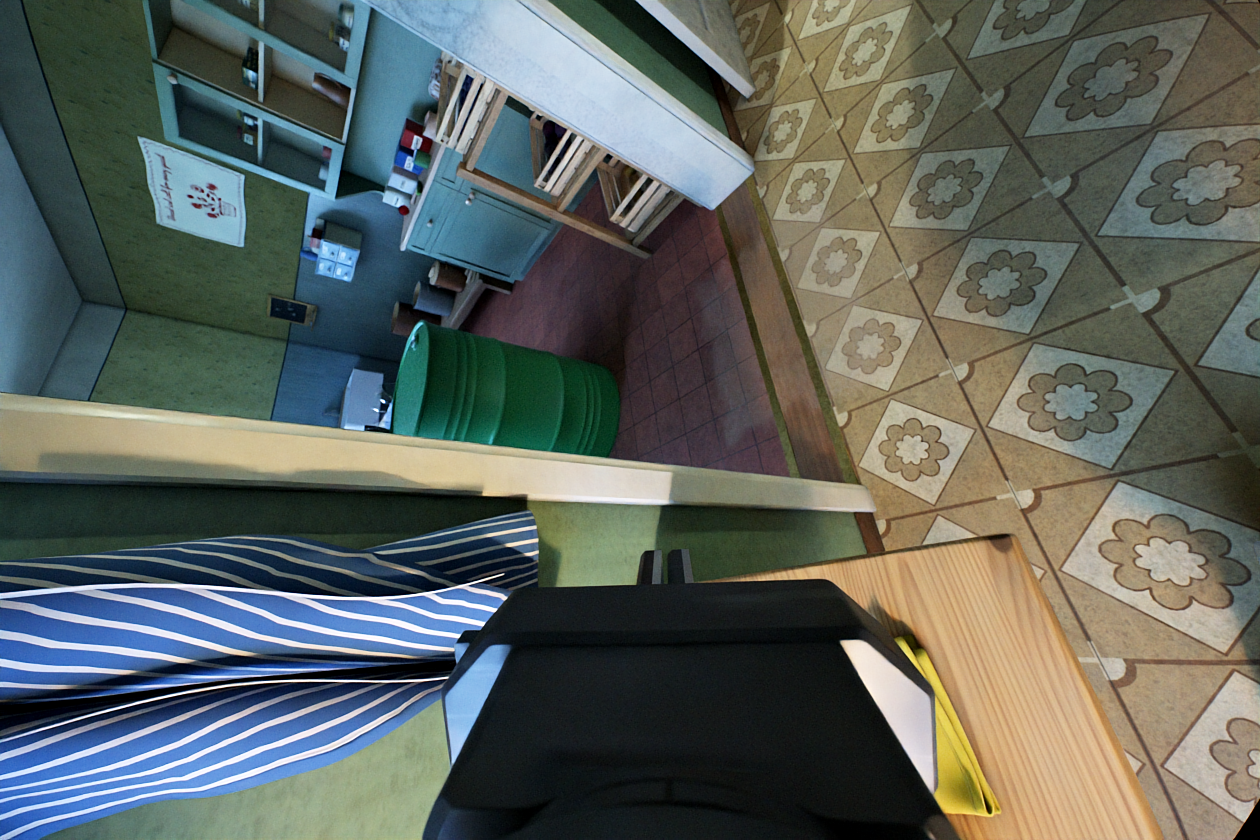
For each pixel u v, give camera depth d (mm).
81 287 3580
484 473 572
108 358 3654
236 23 1963
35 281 3071
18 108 2437
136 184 2871
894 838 65
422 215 2735
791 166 1563
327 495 476
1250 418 745
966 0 1195
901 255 1217
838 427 1281
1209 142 827
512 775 76
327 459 475
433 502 538
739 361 1614
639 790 65
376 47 2312
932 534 1059
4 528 349
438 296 3715
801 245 1479
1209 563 755
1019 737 331
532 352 2044
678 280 1957
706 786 64
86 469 372
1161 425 816
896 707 103
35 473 357
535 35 1221
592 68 1311
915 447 1117
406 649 402
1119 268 888
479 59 1258
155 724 311
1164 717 767
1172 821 743
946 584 377
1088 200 940
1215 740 723
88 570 312
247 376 4149
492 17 1175
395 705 387
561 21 1218
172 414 420
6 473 349
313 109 2444
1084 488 876
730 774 67
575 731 84
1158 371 828
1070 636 862
